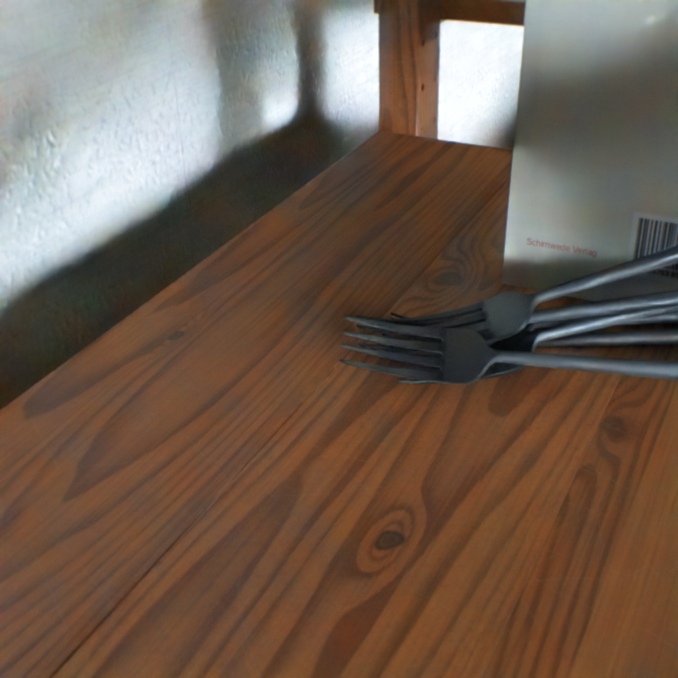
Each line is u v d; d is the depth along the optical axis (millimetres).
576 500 395
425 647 333
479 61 1271
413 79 750
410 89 755
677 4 460
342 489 405
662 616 342
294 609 349
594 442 428
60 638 340
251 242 609
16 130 572
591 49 485
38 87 581
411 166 713
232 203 800
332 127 933
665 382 466
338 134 948
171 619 346
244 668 327
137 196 686
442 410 451
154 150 693
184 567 368
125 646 336
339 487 406
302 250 598
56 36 585
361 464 418
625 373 458
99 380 479
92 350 503
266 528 385
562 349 494
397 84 758
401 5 728
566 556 368
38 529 388
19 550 378
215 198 776
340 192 675
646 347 493
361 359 490
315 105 894
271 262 585
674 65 471
